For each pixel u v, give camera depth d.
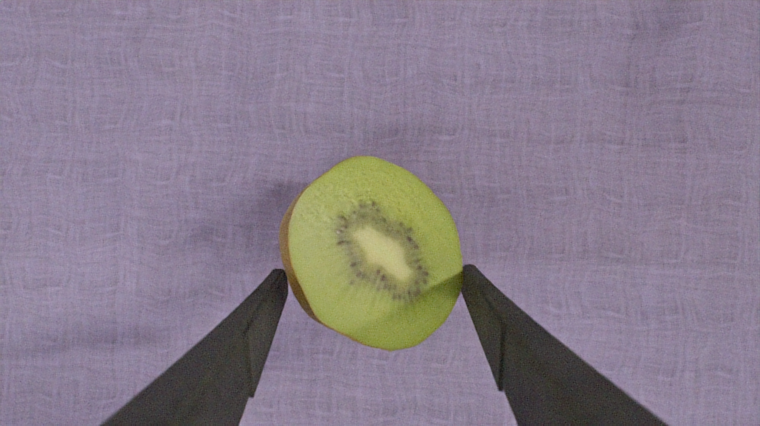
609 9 0.174
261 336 0.120
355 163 0.140
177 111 0.177
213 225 0.177
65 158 0.178
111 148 0.178
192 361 0.092
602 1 0.174
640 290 0.173
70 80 0.178
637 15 0.174
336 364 0.176
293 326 0.176
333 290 0.133
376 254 0.140
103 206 0.178
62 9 0.178
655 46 0.172
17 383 0.178
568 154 0.174
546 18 0.175
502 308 0.118
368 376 0.175
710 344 0.173
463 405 0.175
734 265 0.172
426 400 0.175
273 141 0.177
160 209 0.177
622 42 0.174
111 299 0.177
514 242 0.175
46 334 0.178
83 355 0.178
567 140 0.174
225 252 0.177
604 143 0.174
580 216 0.174
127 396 0.177
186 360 0.093
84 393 0.177
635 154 0.173
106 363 0.177
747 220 0.172
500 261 0.175
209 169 0.177
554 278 0.174
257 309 0.122
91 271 0.178
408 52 0.172
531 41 0.175
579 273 0.174
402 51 0.172
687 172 0.170
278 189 0.176
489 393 0.174
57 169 0.178
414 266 0.146
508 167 0.175
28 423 0.178
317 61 0.176
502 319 0.113
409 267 0.145
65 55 0.178
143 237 0.177
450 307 0.150
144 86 0.178
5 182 0.178
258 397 0.176
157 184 0.177
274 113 0.177
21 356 0.178
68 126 0.178
